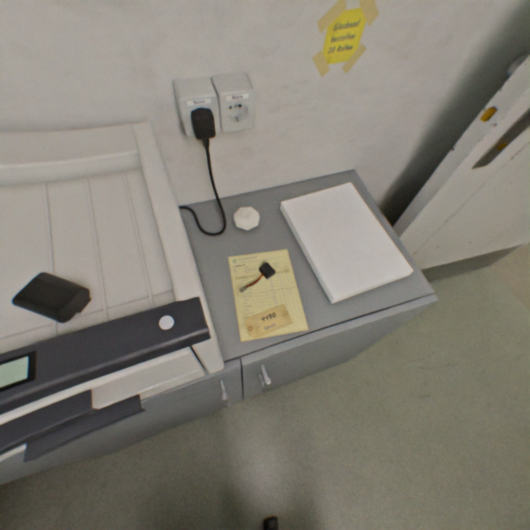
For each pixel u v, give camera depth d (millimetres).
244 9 491
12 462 568
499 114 640
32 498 1134
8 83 489
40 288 379
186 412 920
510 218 1147
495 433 1325
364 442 1259
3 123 527
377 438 1270
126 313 406
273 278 710
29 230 455
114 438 830
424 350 1463
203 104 533
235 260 726
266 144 719
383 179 1013
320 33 557
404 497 1192
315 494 1168
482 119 658
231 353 620
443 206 899
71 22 452
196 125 532
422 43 649
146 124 532
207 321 374
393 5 570
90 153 492
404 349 1457
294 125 701
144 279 431
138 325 364
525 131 706
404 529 1156
